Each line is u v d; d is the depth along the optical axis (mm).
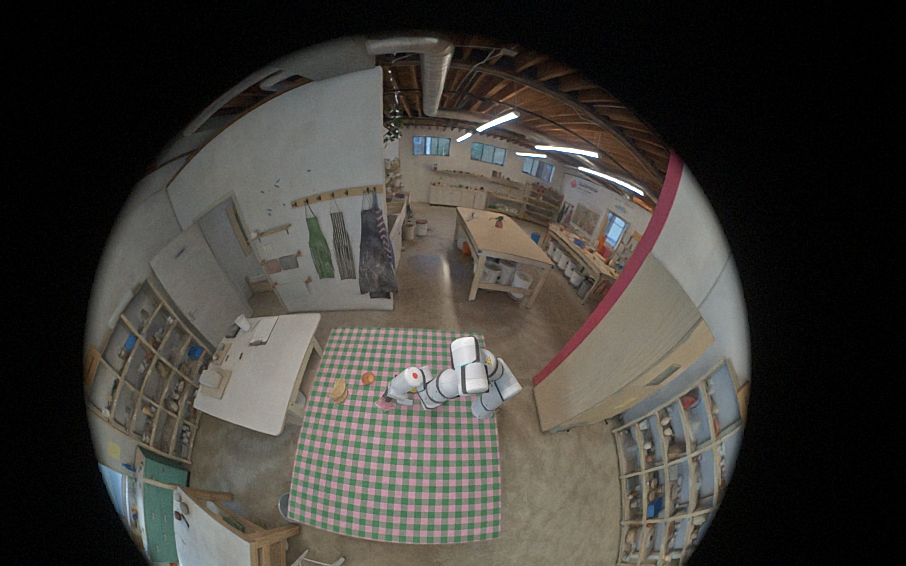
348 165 1095
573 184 3913
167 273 825
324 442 1070
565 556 995
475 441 1101
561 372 1582
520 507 1408
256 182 975
